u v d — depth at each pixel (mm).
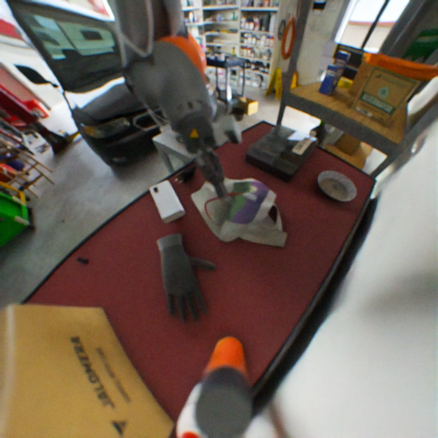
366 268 324
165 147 807
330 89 584
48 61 1204
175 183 499
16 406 106
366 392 134
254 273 375
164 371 276
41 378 124
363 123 502
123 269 366
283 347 301
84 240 389
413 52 1367
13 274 1165
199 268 376
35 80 1141
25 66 1091
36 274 1194
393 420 93
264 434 195
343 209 476
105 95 1131
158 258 383
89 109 1056
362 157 1173
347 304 298
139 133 1317
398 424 89
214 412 116
